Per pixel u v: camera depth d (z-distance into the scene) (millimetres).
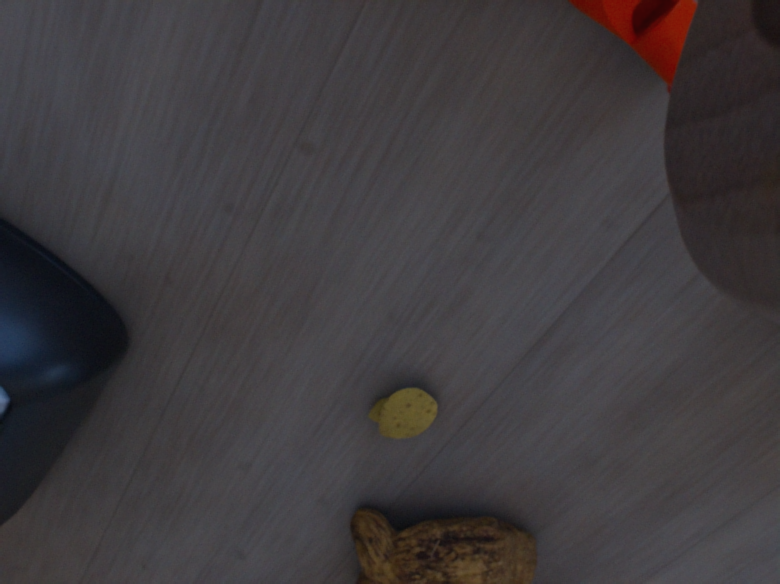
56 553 334
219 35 188
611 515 248
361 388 241
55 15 194
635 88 173
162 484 291
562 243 198
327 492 272
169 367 255
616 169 184
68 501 311
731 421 217
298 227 213
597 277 201
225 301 234
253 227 217
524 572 253
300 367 242
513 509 256
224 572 314
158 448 280
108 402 272
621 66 171
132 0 188
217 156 207
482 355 224
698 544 247
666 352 209
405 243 209
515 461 244
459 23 174
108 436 282
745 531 239
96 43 196
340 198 205
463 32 174
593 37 169
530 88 178
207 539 304
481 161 191
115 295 243
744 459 224
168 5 186
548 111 180
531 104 180
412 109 187
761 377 207
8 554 344
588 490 244
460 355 226
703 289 197
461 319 218
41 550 336
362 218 207
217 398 258
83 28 195
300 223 213
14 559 345
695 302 199
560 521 255
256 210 213
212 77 194
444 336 223
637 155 181
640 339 209
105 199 223
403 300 219
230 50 189
